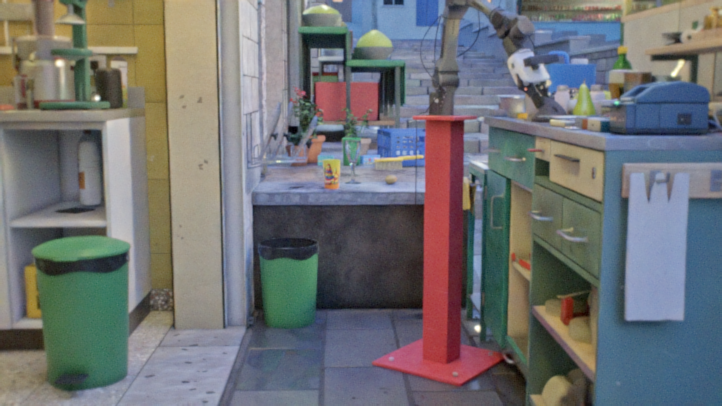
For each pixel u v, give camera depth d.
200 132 3.149
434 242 2.778
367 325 3.317
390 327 3.289
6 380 2.683
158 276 3.509
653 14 2.611
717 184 1.612
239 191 3.233
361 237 3.519
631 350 1.675
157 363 2.851
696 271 1.655
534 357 2.279
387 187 3.588
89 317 2.556
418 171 4.339
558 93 2.639
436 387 2.622
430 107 2.754
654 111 1.623
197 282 3.234
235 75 3.167
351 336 3.167
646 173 1.606
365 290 3.552
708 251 1.650
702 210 1.637
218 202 3.190
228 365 2.830
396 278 3.551
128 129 3.134
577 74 2.963
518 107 2.646
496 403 2.487
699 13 2.280
